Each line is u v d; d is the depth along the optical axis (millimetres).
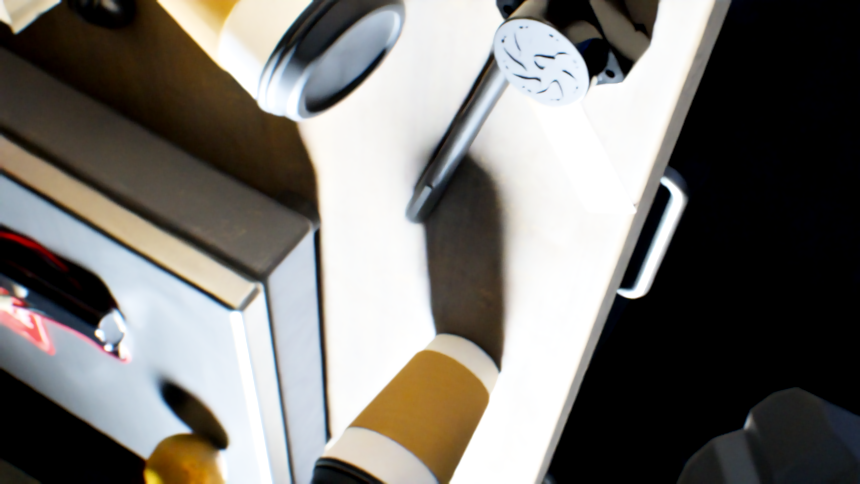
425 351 544
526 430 598
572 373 527
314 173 509
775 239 1708
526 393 565
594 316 480
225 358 519
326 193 517
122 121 527
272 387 560
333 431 756
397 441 499
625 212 413
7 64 535
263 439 591
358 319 602
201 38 357
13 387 950
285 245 503
